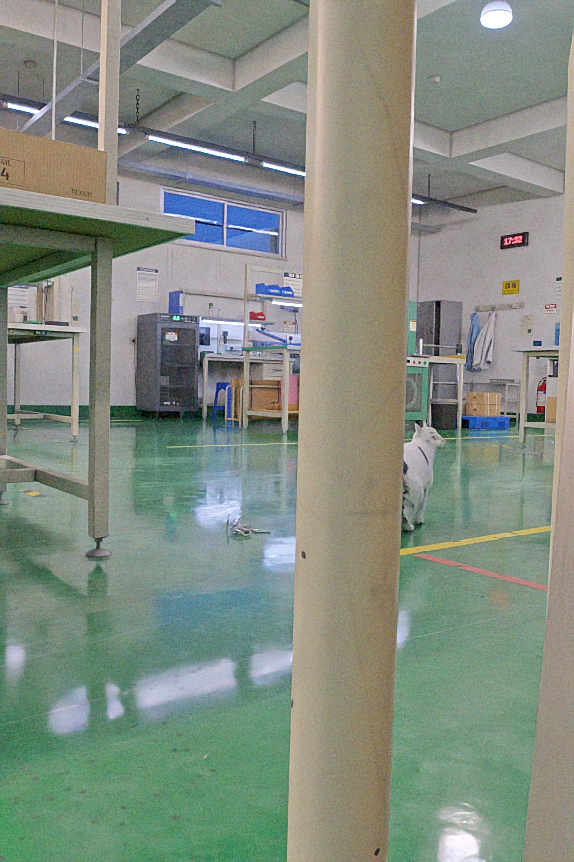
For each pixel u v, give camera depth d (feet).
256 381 24.813
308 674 0.400
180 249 31.410
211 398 32.753
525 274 34.476
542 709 0.447
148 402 29.592
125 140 28.745
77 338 16.996
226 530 7.071
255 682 3.468
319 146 0.386
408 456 7.248
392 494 0.395
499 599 4.961
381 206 0.379
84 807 2.387
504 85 23.654
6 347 8.131
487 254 36.222
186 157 31.309
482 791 2.547
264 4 18.993
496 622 4.461
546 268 33.563
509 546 6.687
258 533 7.012
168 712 3.119
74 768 2.632
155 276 30.783
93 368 5.817
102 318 5.796
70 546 6.231
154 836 2.243
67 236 5.620
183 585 5.123
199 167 31.707
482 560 6.107
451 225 38.030
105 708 3.138
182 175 29.513
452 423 26.785
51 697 3.228
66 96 20.373
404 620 4.465
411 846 2.225
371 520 0.387
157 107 26.434
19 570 5.389
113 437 18.772
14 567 5.471
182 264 31.510
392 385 0.391
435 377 37.040
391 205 0.383
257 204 33.663
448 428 26.712
